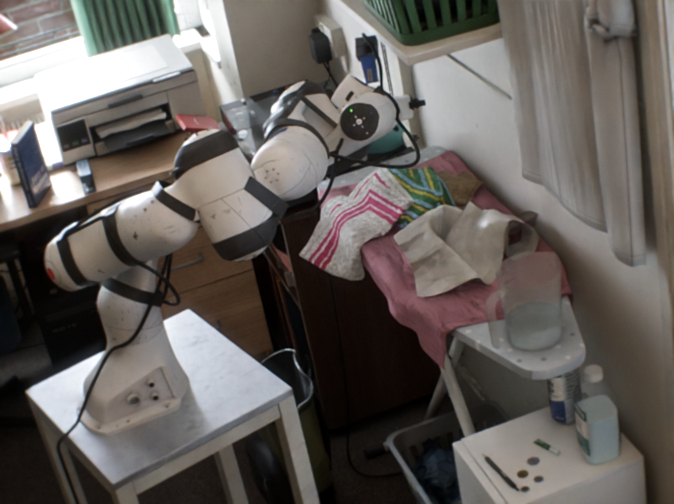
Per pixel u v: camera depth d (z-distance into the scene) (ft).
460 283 9.271
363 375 12.739
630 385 9.217
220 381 8.958
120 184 12.707
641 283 8.535
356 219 10.282
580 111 8.107
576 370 9.269
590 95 7.992
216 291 13.543
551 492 8.924
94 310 13.414
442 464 11.487
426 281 9.425
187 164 7.575
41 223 14.503
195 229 7.707
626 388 9.302
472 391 12.785
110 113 13.115
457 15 8.838
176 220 7.608
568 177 8.546
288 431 8.868
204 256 13.340
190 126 12.815
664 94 7.359
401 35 8.856
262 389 8.806
